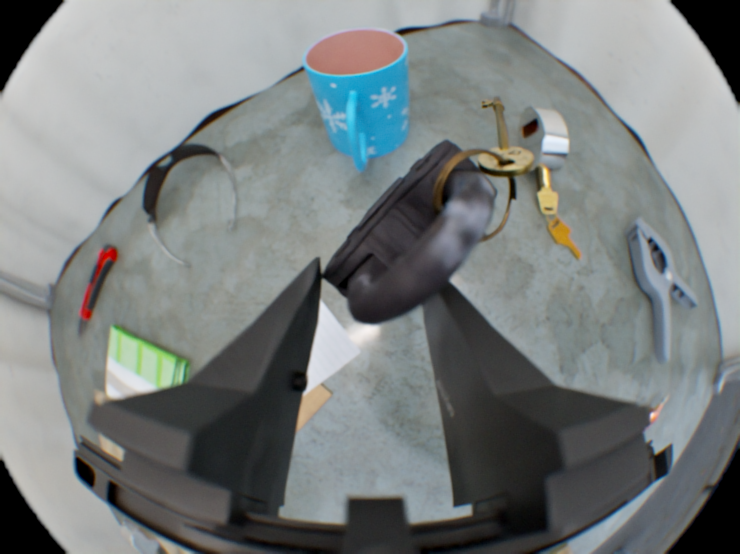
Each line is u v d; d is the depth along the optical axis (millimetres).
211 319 291
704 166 153
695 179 190
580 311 250
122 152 308
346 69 277
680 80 110
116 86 205
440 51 359
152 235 331
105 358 297
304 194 313
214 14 210
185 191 340
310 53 224
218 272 303
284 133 341
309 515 229
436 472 230
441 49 360
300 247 299
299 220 306
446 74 342
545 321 253
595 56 267
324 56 244
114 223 353
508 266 270
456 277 274
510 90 327
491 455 52
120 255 334
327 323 276
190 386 50
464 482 64
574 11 217
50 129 150
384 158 314
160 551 205
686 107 132
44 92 93
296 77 371
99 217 359
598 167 285
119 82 204
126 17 127
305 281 87
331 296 283
